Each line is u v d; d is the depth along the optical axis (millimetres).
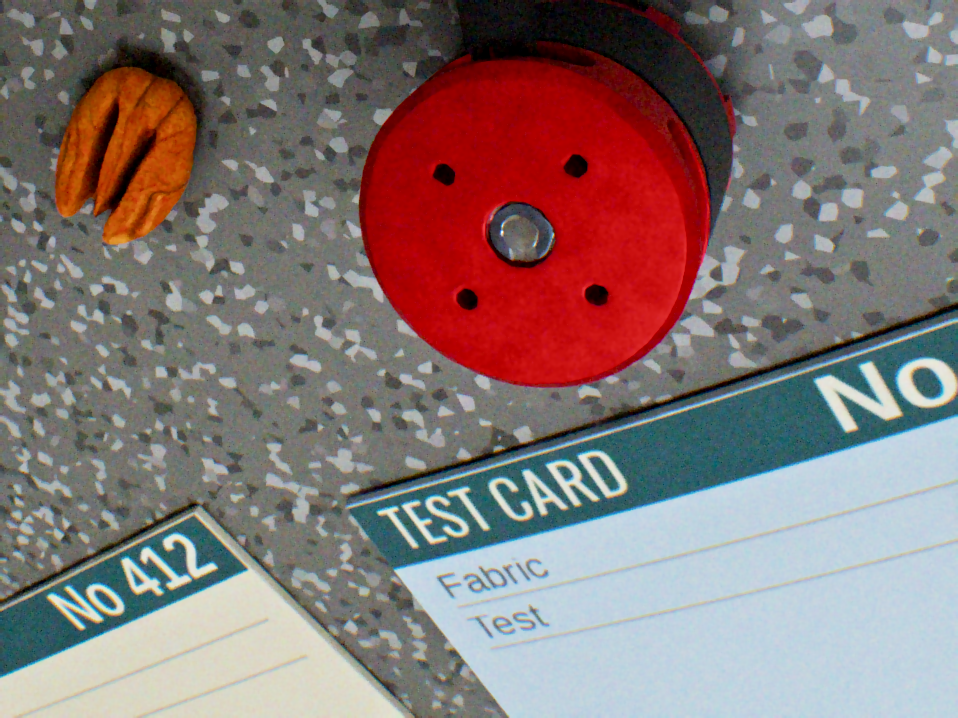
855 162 157
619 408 184
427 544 205
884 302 163
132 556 233
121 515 233
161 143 184
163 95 183
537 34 135
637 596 195
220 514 223
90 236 207
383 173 140
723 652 193
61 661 256
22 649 259
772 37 155
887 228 159
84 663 254
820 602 183
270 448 212
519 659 209
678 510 185
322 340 199
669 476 183
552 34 141
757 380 173
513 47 139
